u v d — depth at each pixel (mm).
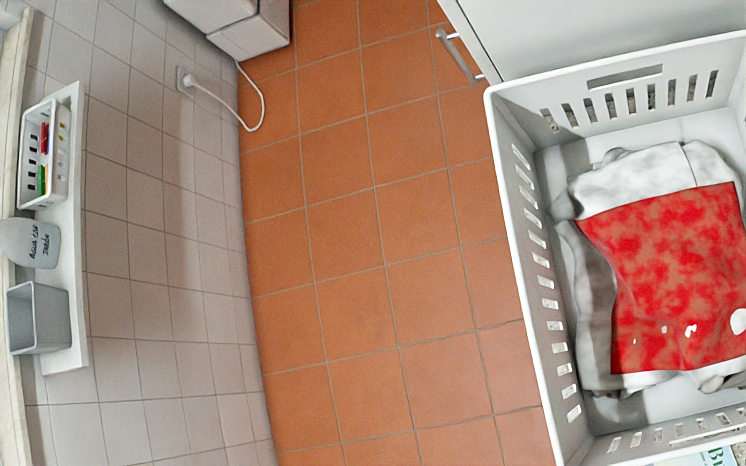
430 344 1798
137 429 1185
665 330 853
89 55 1211
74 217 992
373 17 1976
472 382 1779
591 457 740
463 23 660
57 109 978
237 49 1862
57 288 934
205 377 1500
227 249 1745
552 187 940
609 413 886
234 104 1913
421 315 1812
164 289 1408
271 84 1943
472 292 1822
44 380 940
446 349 1795
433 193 1873
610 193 868
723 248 855
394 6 1982
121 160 1310
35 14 1019
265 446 1697
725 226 855
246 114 1926
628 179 876
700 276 818
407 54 1951
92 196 1187
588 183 885
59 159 976
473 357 1791
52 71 1077
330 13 1983
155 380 1294
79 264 988
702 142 904
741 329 848
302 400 1770
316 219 1863
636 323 872
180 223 1529
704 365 821
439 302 1818
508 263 1836
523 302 695
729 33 747
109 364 1147
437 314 1812
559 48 770
